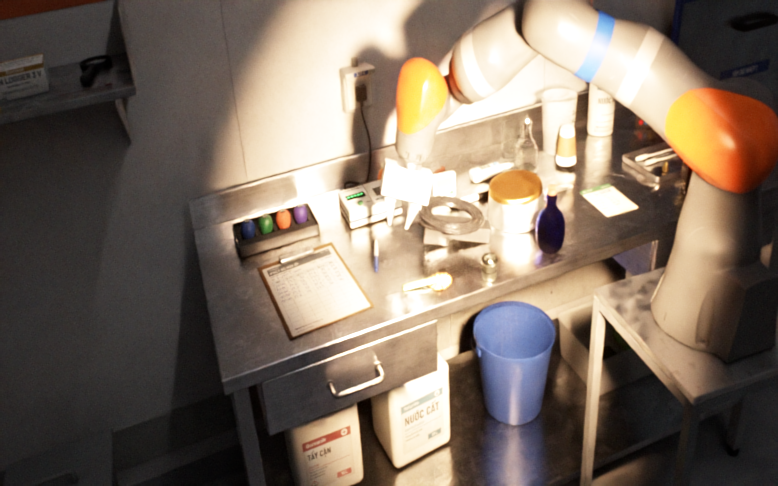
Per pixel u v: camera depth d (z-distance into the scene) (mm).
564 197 1980
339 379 1598
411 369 1668
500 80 1497
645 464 2391
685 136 1283
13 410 2118
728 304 1360
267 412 1555
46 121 1859
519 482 2083
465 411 2343
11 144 1847
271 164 2143
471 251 1796
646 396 2318
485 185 2088
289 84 2072
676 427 2205
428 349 1666
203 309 2235
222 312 1683
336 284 1726
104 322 2125
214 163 2074
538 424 2264
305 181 2113
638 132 2287
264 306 1686
